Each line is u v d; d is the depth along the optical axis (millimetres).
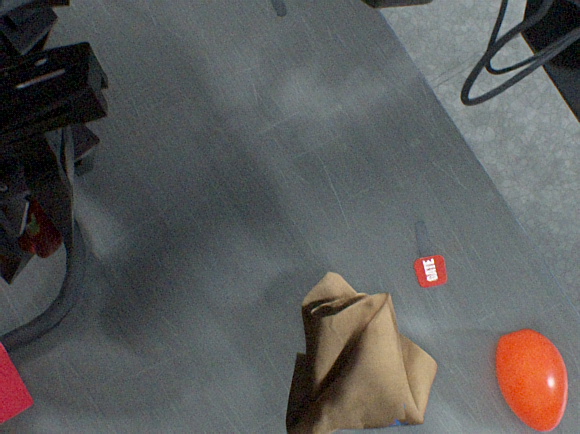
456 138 1143
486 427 1104
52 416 1107
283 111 1147
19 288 1124
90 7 1162
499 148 2062
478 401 1108
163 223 1132
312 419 1077
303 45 1156
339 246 1128
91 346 1116
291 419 1097
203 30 1158
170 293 1123
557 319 1118
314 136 1143
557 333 1116
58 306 1105
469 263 1126
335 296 1104
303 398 1105
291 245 1129
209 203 1134
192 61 1154
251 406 1108
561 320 1118
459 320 1118
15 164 909
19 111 742
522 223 2044
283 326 1118
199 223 1132
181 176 1138
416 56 2085
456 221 1131
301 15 1160
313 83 1150
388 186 1136
